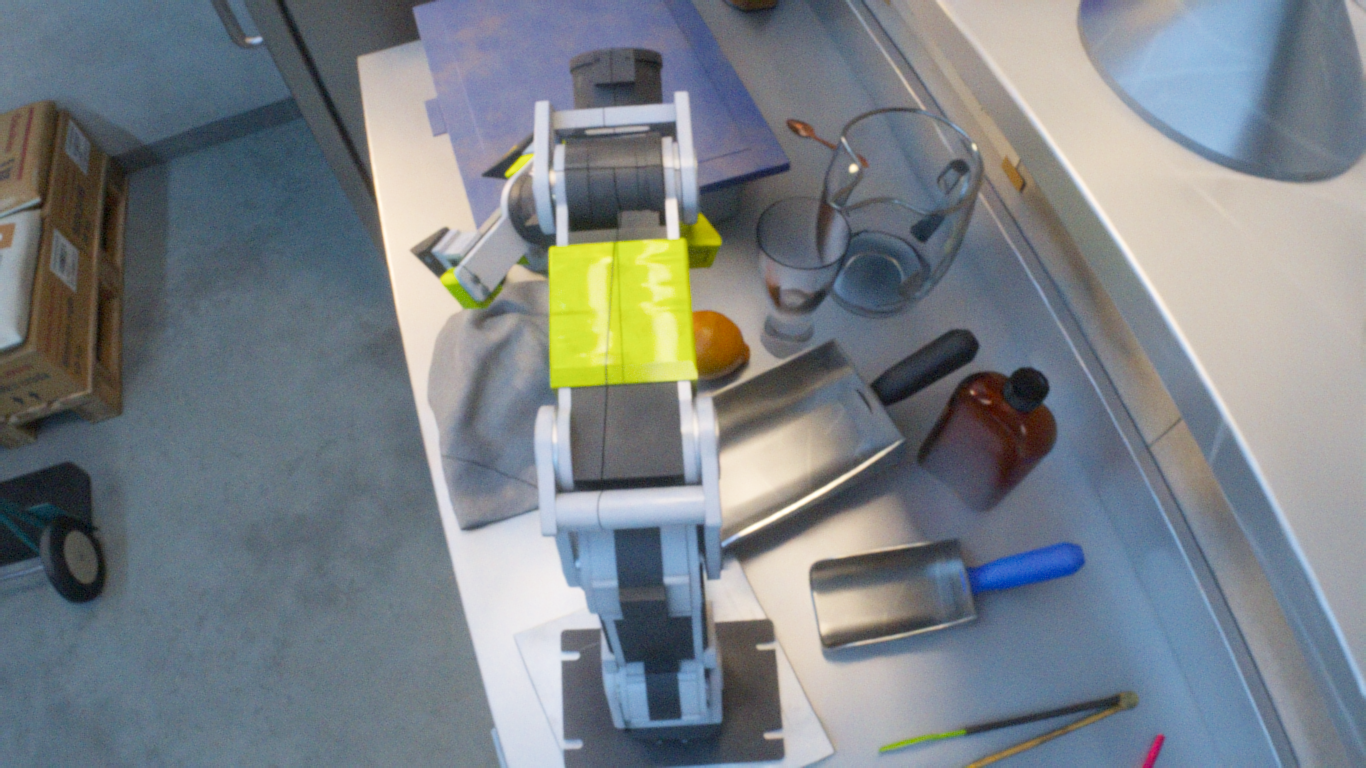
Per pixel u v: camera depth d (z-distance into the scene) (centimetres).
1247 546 63.3
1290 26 29.2
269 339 196.0
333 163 143.2
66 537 157.8
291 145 224.7
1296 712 60.0
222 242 210.0
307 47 120.0
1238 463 27.0
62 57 182.7
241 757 151.8
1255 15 29.6
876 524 80.9
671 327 41.6
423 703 157.5
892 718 72.4
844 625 76.4
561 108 90.8
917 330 90.4
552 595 78.5
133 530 174.1
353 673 160.2
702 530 45.6
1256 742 62.8
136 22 183.4
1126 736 70.3
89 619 164.4
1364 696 22.5
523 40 96.2
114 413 185.9
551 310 42.1
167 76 201.0
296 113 227.3
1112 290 31.8
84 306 183.4
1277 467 26.2
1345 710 23.4
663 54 94.4
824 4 109.2
